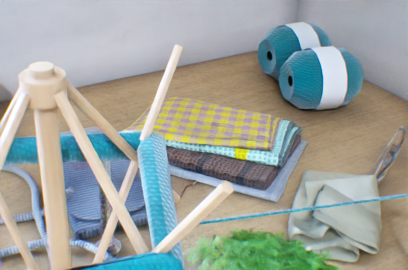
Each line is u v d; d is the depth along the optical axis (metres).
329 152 0.748
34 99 0.314
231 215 0.627
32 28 0.830
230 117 0.762
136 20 0.910
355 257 0.565
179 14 0.946
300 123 0.815
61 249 0.371
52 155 0.338
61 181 0.351
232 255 0.445
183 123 0.744
